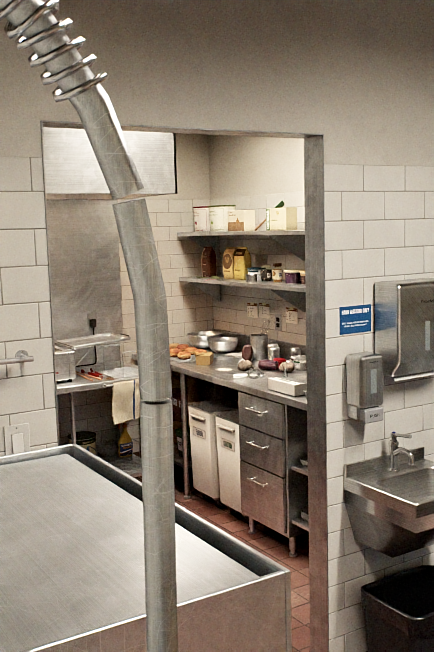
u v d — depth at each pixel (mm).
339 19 2689
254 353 5298
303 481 4260
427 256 3015
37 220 2203
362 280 2855
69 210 5365
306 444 4247
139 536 1027
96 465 1349
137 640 795
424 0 2883
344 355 2843
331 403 2832
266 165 5291
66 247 5379
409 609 3043
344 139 2749
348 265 2813
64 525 1073
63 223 5351
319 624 2963
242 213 5235
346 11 2701
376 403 2818
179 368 5094
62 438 5508
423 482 2967
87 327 5514
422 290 2834
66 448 1432
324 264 2750
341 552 2926
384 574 3058
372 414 2803
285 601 894
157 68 2351
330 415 2835
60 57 343
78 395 5540
